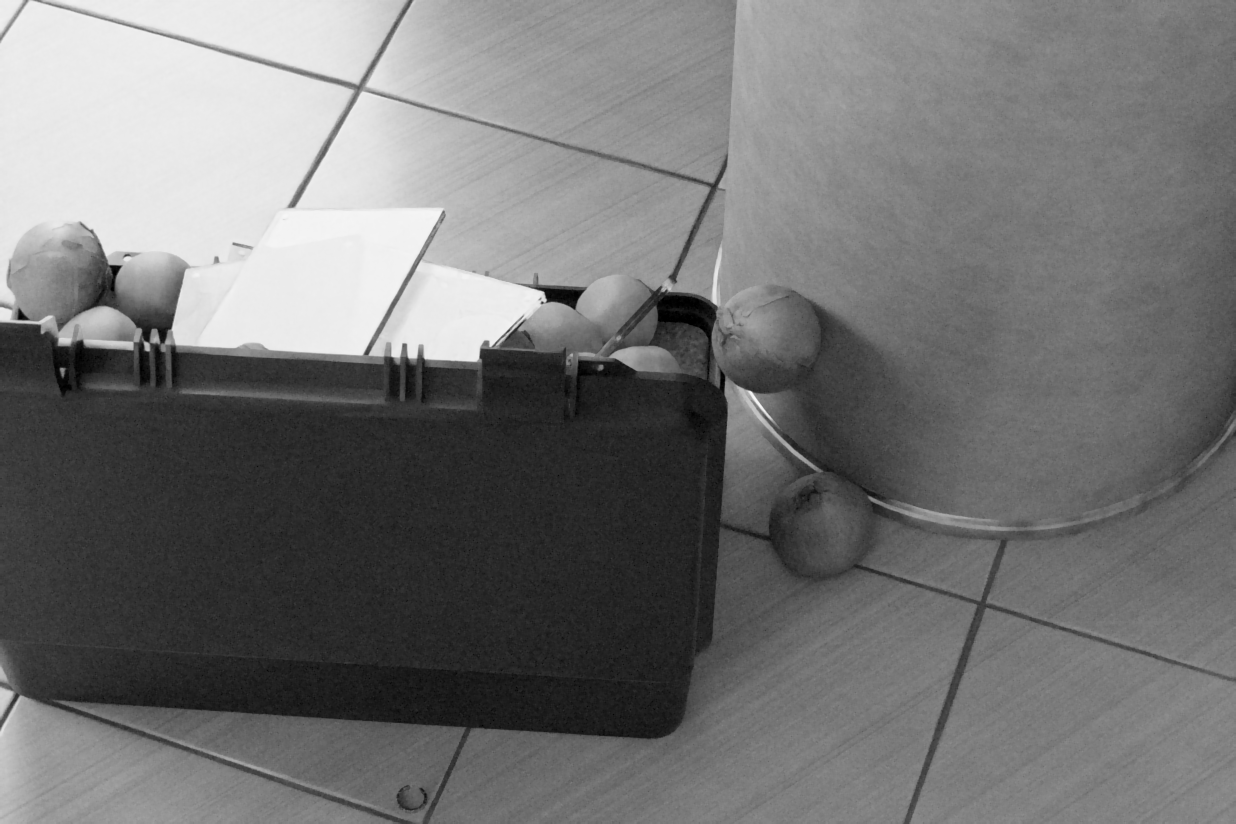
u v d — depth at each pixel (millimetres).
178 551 1714
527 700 1919
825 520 1990
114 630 1792
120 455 1637
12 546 1723
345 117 2312
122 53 2350
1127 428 1985
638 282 1974
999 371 1917
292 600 1749
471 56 2348
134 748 1958
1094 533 2067
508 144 2291
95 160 2280
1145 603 2031
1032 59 1682
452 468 1624
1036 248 1814
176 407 1595
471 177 2270
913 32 1705
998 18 1664
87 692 1955
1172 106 1715
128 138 2294
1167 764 1953
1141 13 1645
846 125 1806
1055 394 1934
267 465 1635
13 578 1752
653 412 1586
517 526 1667
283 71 2338
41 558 1731
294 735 1965
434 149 2288
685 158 2282
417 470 1628
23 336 1543
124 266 1985
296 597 1746
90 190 2261
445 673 1896
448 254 2222
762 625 2020
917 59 1719
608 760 1954
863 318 1930
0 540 1718
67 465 1649
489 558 1696
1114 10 1643
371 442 1609
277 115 2309
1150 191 1776
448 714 1944
